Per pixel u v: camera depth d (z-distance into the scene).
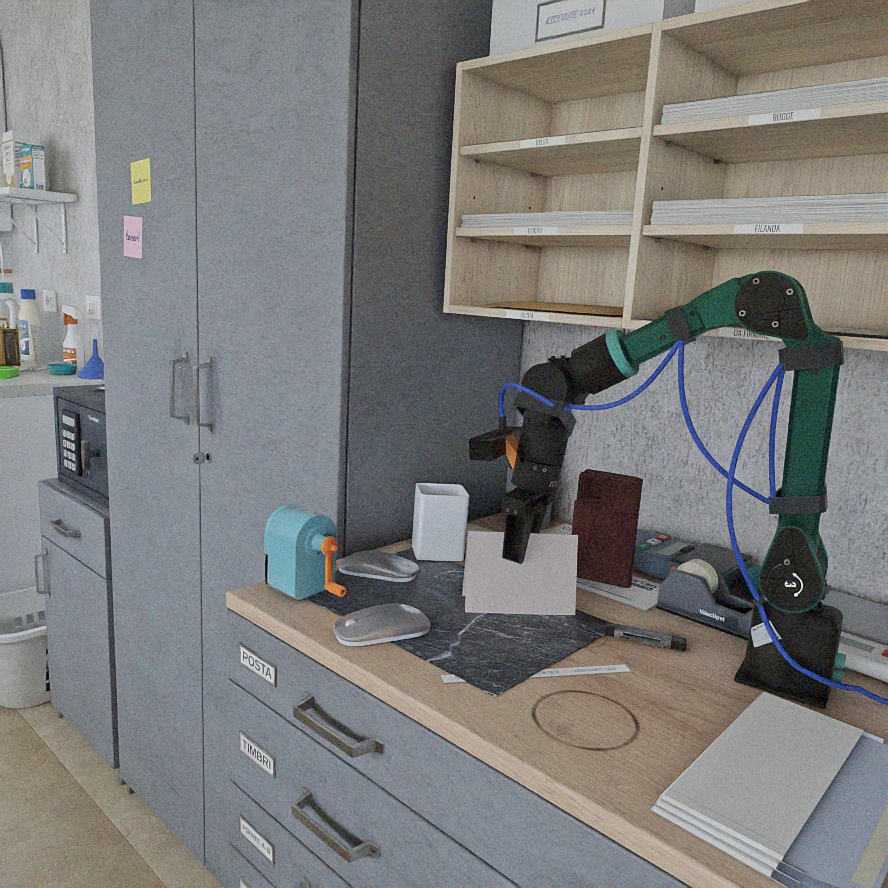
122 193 1.461
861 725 0.737
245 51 1.135
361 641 0.837
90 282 2.620
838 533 1.041
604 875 0.602
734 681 0.809
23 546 2.349
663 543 1.144
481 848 0.696
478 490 1.349
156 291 1.412
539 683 0.782
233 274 1.227
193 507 1.411
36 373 2.497
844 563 1.040
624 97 1.163
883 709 0.769
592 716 0.727
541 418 0.874
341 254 1.038
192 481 1.402
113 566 1.699
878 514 1.004
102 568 1.744
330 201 1.041
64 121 2.614
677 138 0.914
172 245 1.352
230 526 1.326
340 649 0.831
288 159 1.094
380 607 0.885
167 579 1.520
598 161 1.103
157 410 1.465
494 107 1.152
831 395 0.736
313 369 1.111
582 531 1.055
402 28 1.036
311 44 1.030
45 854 1.634
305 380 1.127
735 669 0.835
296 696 0.880
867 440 1.002
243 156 1.170
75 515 1.821
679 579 0.960
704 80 0.977
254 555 1.283
